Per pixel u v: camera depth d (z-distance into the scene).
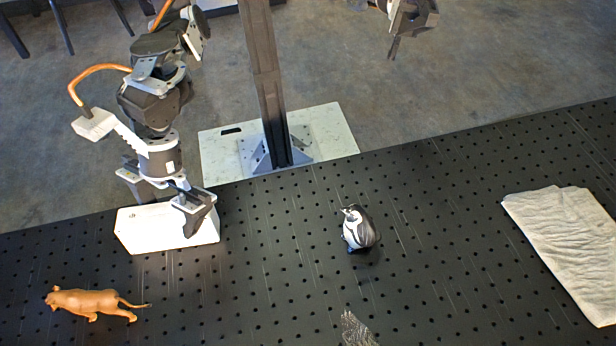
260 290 0.643
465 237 0.676
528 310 0.596
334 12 2.665
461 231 0.683
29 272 0.689
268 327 0.606
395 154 0.796
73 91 0.484
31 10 2.841
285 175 0.782
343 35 2.499
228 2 2.602
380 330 0.593
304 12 2.690
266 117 1.092
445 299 0.614
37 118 2.211
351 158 0.797
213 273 0.666
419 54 2.334
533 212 0.686
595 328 0.575
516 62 2.234
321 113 1.390
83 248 0.711
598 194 0.710
